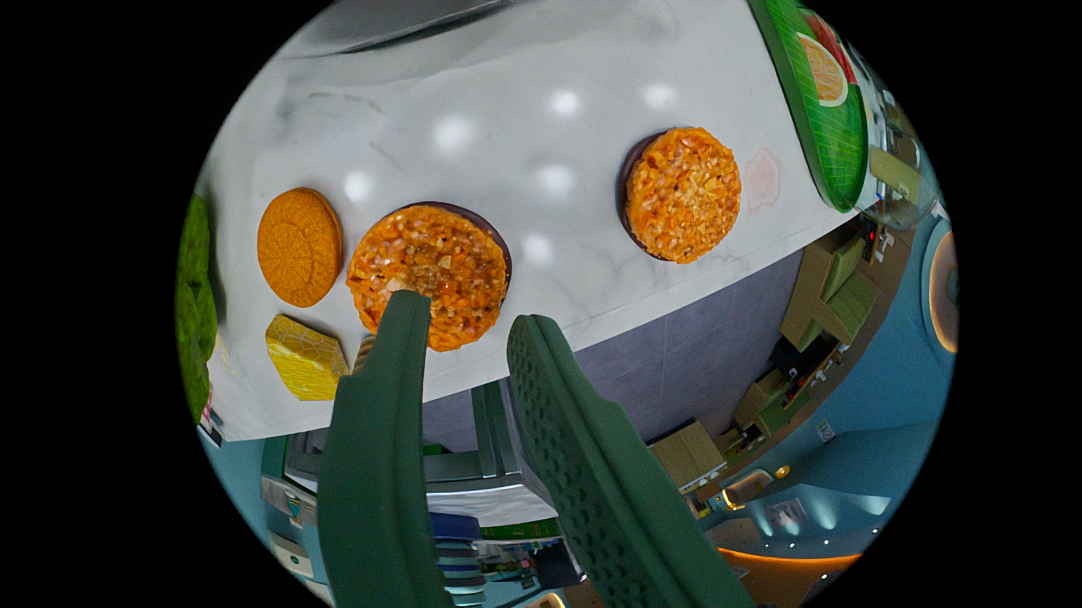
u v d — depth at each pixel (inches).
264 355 2.68
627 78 2.38
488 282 3.32
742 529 168.37
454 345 3.68
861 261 61.50
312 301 2.35
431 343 3.58
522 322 2.81
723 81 2.46
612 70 2.28
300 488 15.55
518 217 3.29
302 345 2.56
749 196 4.05
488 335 4.27
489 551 50.15
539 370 2.23
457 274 3.11
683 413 105.68
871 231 32.71
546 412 1.98
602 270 4.16
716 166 3.13
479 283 3.27
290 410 3.74
